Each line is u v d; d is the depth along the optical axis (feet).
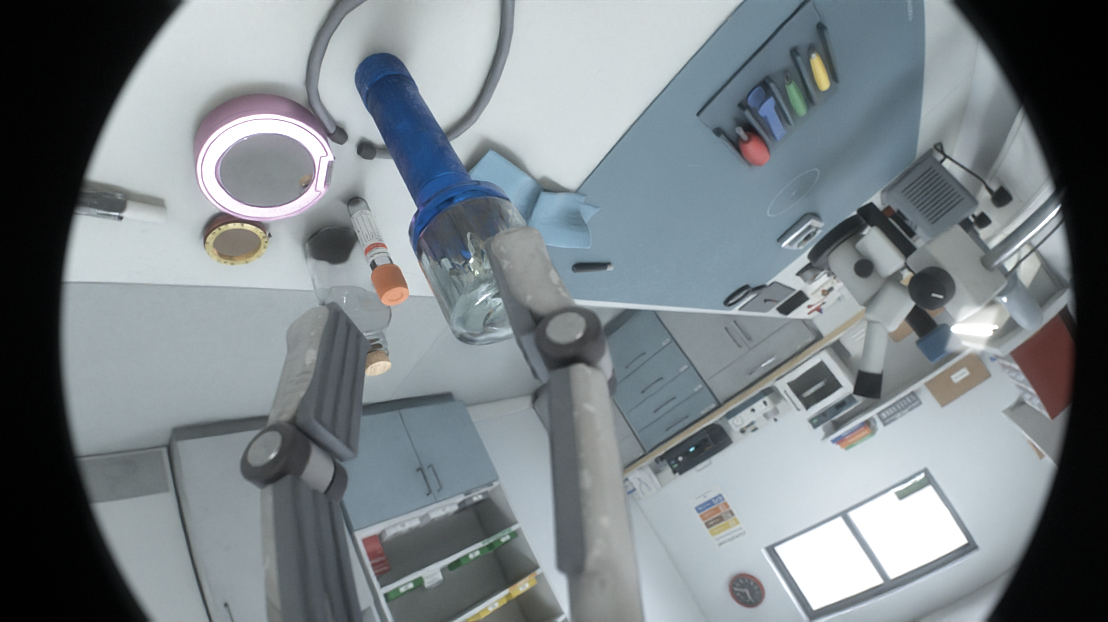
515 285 0.282
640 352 9.252
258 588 4.464
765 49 1.078
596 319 0.241
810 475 8.973
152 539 4.420
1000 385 6.889
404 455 6.909
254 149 0.628
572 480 0.184
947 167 3.380
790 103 1.355
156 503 4.690
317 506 0.230
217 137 0.580
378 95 0.629
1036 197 1.963
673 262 2.016
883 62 1.432
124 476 4.578
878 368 1.743
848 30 1.183
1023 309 1.942
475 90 0.815
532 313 0.267
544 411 10.913
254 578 4.500
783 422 9.317
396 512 6.238
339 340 0.312
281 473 0.229
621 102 1.032
